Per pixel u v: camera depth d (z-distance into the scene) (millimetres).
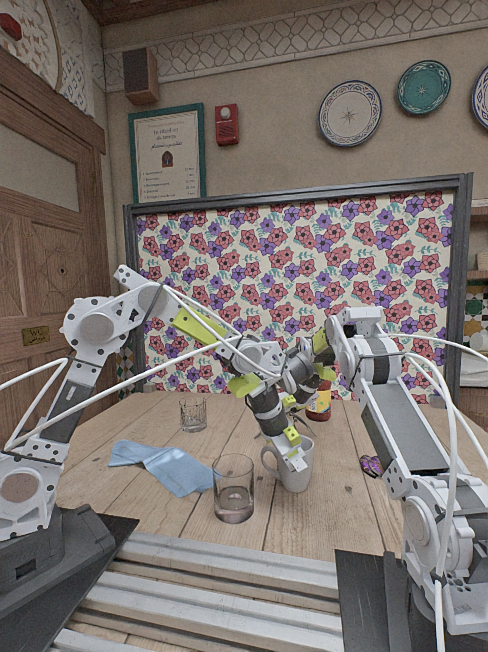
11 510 393
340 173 1738
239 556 456
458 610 287
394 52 1612
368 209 1088
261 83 1761
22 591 393
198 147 1867
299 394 803
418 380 1124
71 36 1650
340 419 1015
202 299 1262
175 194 1932
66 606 382
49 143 1522
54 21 1538
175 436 923
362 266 1116
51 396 1550
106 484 698
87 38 1751
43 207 1488
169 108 1861
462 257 1015
